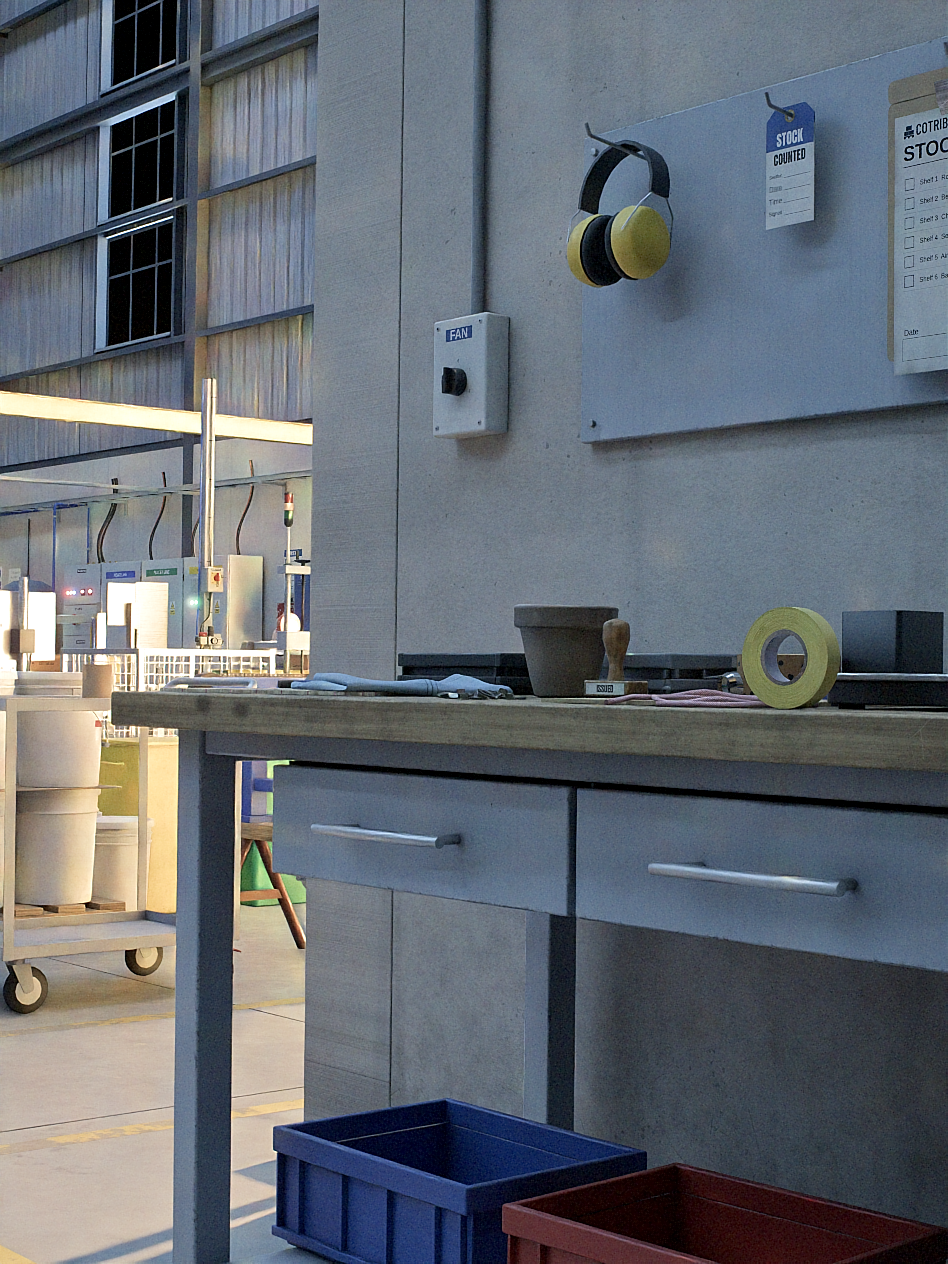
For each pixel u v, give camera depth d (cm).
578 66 274.9
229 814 227.7
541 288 279.9
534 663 213.2
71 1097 415.7
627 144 255.6
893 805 203.6
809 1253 204.8
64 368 2293.7
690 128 255.5
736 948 249.2
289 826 211.4
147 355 2155.6
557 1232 195.6
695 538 256.1
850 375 234.6
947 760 139.4
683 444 258.0
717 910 164.0
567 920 261.7
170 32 2130.0
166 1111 404.0
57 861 636.1
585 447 272.3
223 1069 227.0
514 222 284.6
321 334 320.5
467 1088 288.7
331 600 316.9
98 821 691.7
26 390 2365.3
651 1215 215.4
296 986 566.5
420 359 300.6
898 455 231.3
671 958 257.8
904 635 210.1
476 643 289.2
